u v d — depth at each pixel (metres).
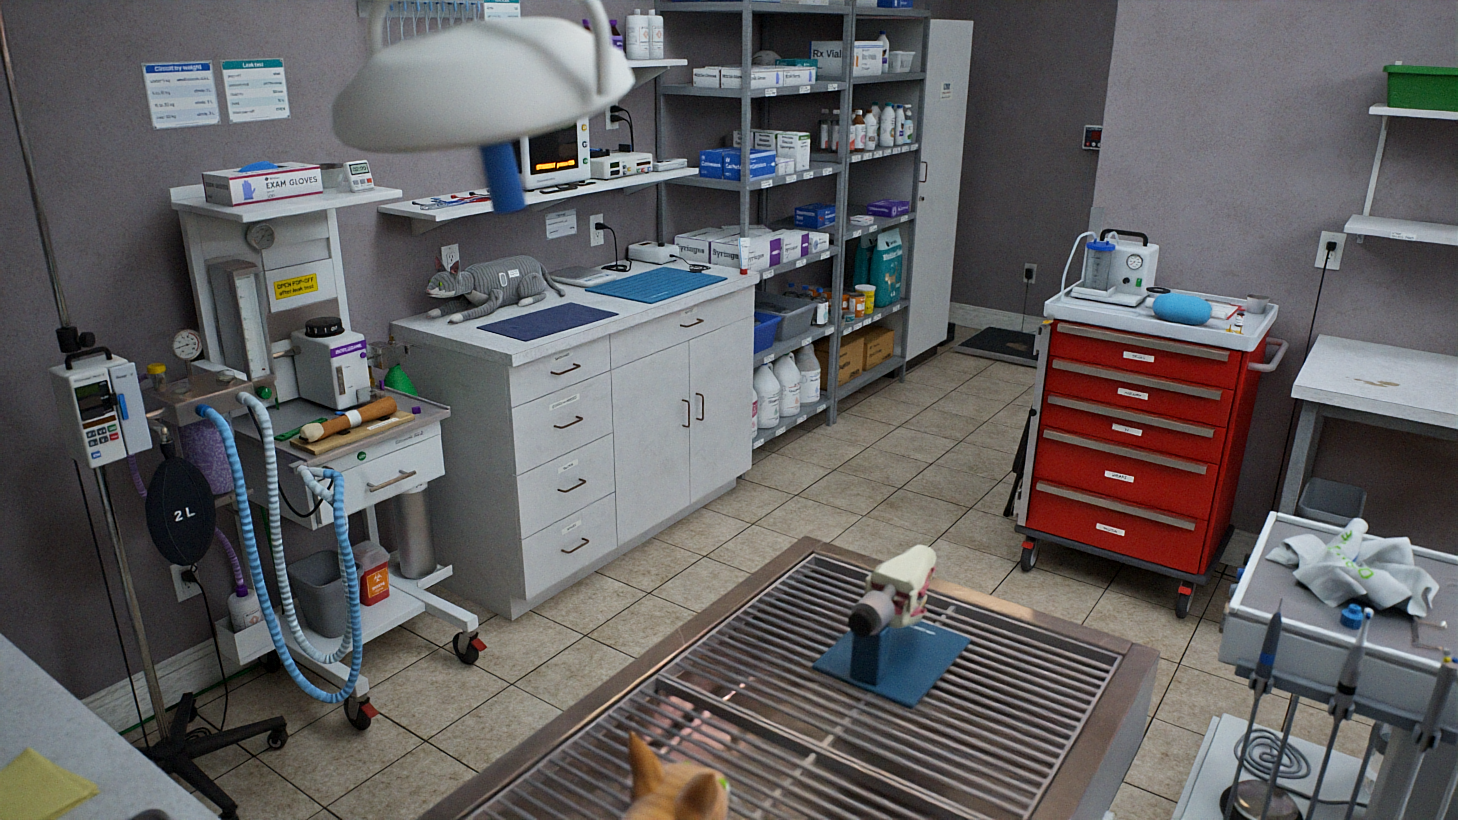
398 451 2.623
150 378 2.300
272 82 2.628
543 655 3.022
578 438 3.153
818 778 1.427
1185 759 2.597
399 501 3.003
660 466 3.547
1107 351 3.096
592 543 3.326
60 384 1.979
